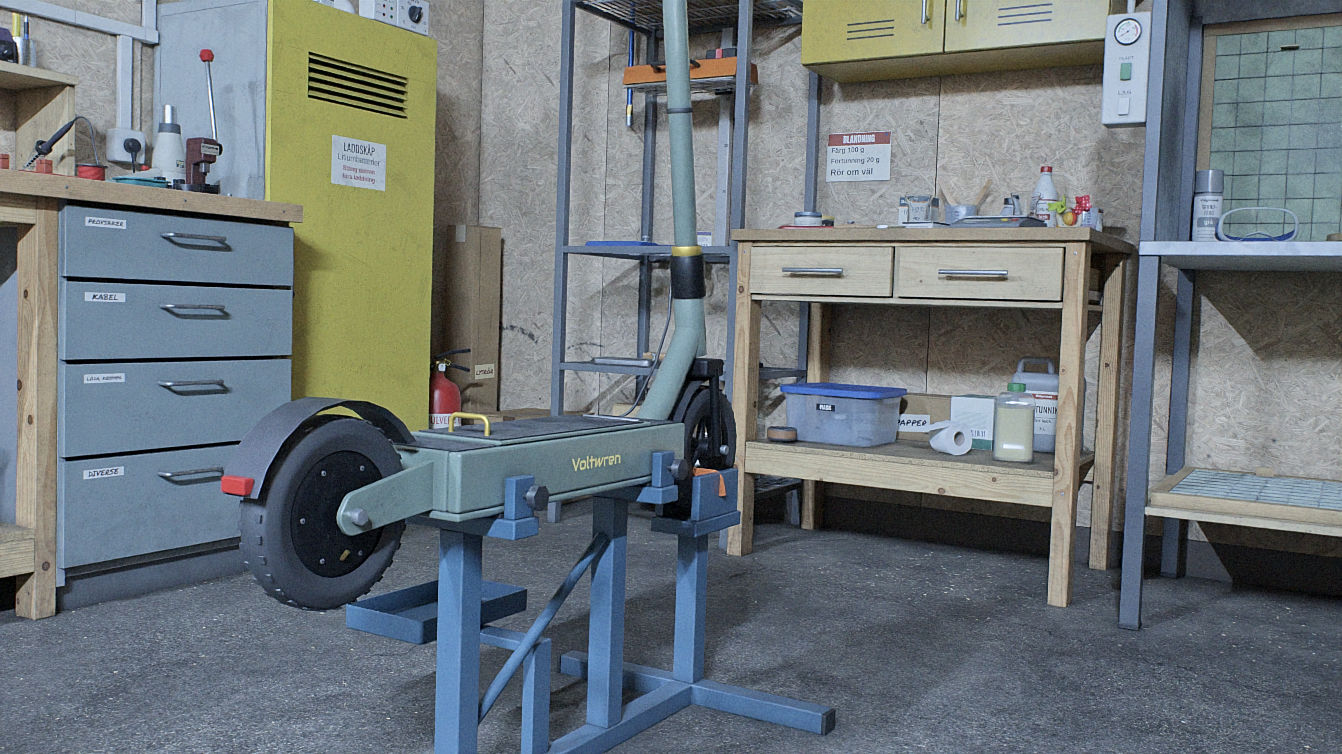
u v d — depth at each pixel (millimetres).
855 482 2995
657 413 1821
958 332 3430
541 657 1624
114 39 3049
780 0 3446
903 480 2928
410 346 3407
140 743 1718
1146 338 2517
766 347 3756
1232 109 2876
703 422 1980
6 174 2191
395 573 2838
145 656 2127
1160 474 3154
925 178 3468
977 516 3417
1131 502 2542
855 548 3338
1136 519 2538
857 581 2925
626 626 2439
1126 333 3188
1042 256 2719
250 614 2431
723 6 3543
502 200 4299
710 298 3857
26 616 2346
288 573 1195
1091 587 2949
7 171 2193
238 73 2984
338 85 3635
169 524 2565
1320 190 2783
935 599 2766
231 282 2670
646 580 2857
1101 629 2547
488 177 4330
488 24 4310
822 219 3390
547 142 4185
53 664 2064
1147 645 2433
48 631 2261
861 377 3590
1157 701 2072
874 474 2968
